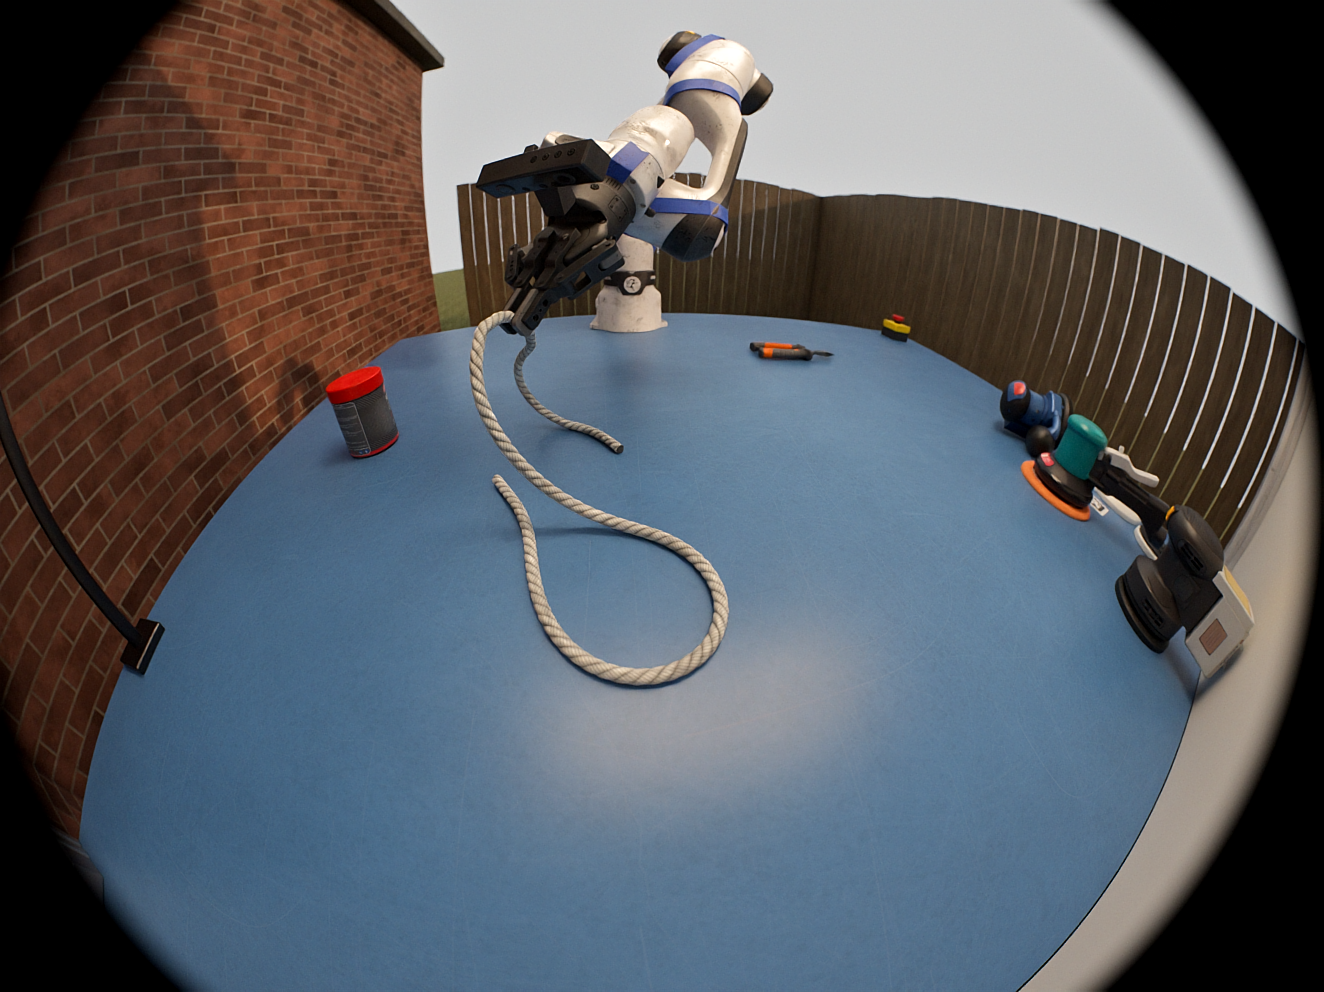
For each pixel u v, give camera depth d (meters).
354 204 1.439
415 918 0.083
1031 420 0.460
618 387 0.549
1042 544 0.282
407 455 0.402
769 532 0.309
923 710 0.175
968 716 0.163
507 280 0.297
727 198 0.386
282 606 0.220
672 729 0.183
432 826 0.127
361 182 1.429
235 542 0.268
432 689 0.192
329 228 1.286
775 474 0.377
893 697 0.186
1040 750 0.125
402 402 0.532
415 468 0.380
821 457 0.406
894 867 0.104
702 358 0.672
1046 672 0.169
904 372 0.724
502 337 0.818
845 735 0.172
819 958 0.073
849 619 0.237
